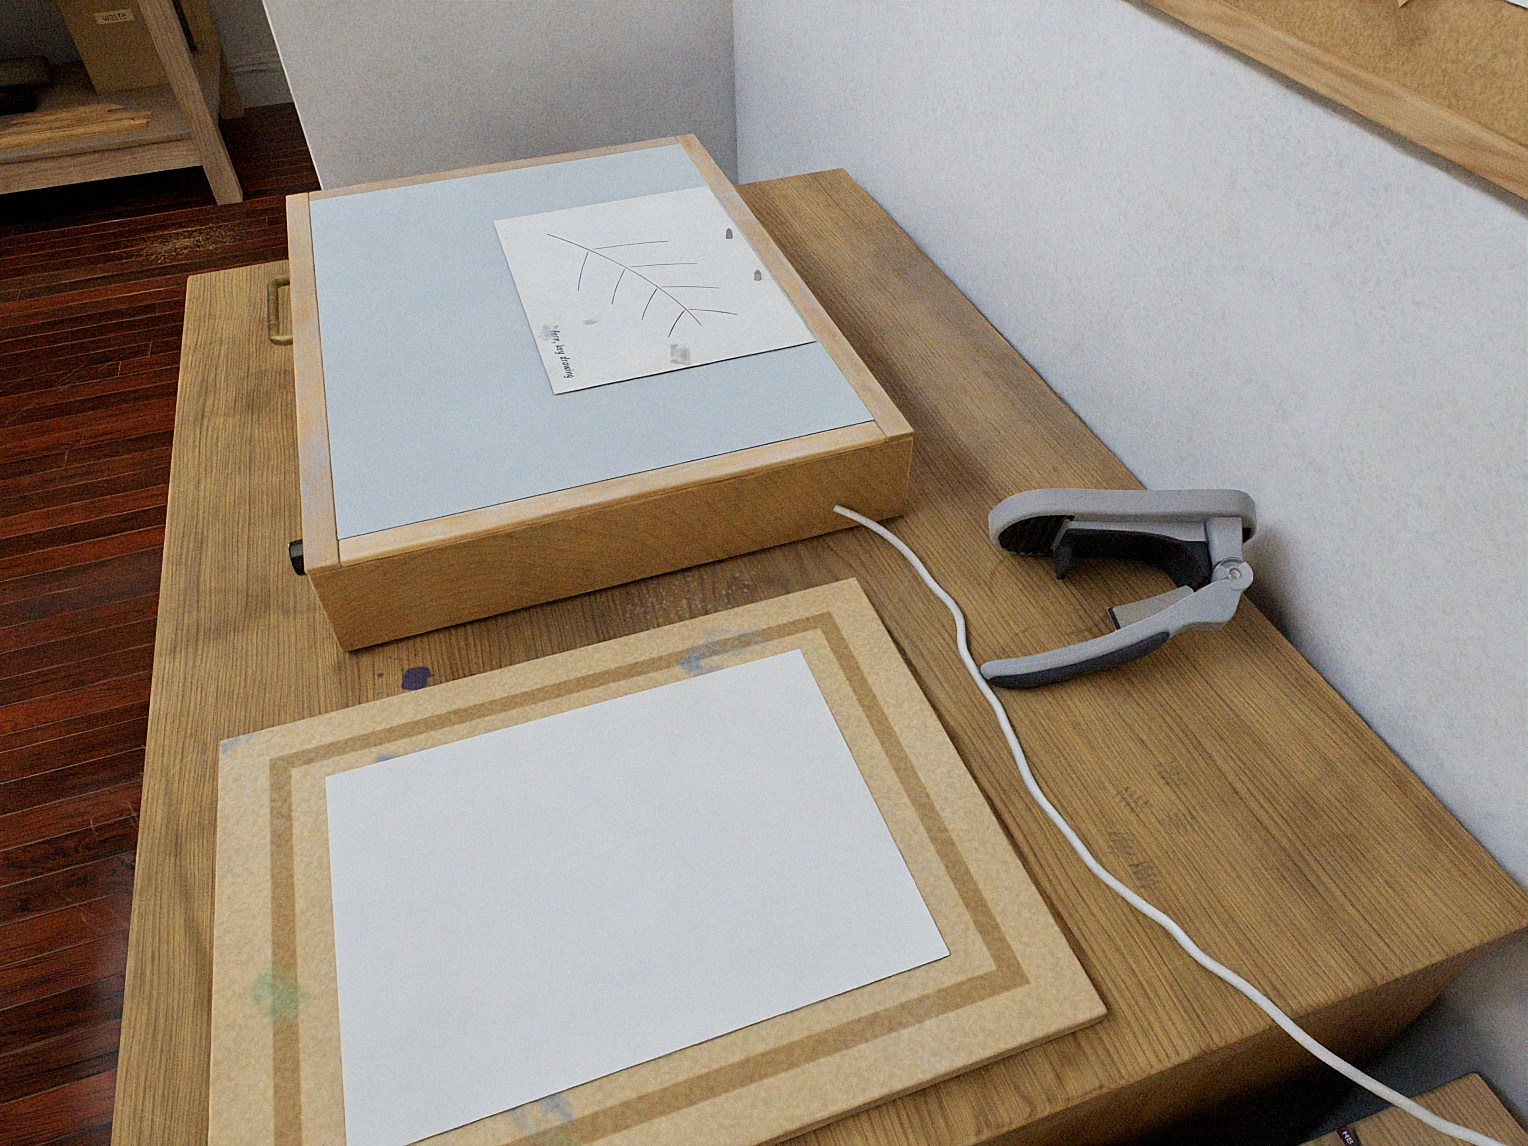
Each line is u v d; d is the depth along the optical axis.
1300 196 0.654
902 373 0.955
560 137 1.643
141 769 1.704
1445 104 0.538
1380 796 0.632
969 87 0.998
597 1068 0.515
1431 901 0.583
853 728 0.659
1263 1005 0.538
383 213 1.012
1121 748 0.660
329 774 0.641
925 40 1.056
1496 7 0.502
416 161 1.597
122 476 2.240
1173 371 0.812
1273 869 0.599
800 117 1.435
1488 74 0.513
